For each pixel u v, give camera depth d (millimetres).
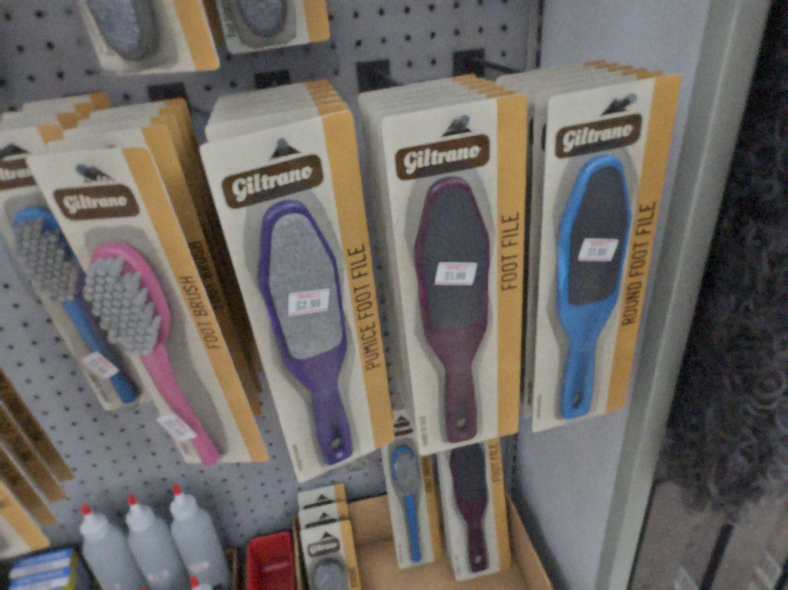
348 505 875
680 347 482
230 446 447
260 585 873
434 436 478
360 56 574
